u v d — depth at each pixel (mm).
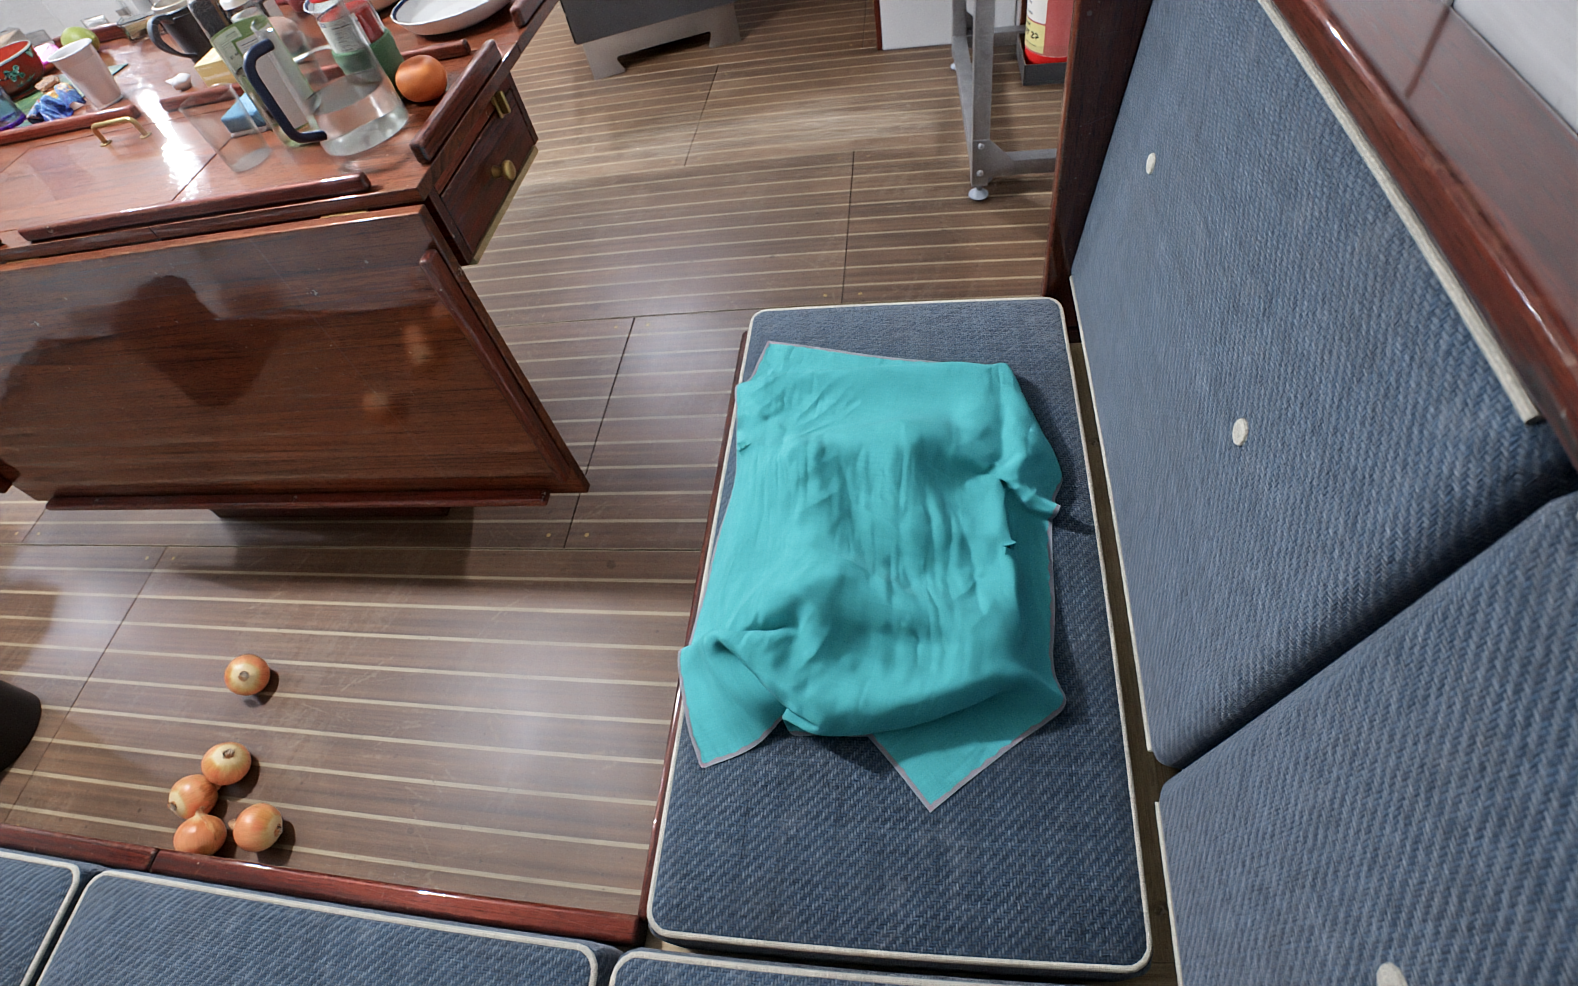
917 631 687
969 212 1863
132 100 1263
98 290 1022
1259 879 444
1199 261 588
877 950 604
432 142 901
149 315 1057
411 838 1174
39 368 1185
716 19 2561
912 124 2138
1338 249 405
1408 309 348
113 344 1118
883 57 2405
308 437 1281
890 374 904
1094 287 869
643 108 2446
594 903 1081
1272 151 478
